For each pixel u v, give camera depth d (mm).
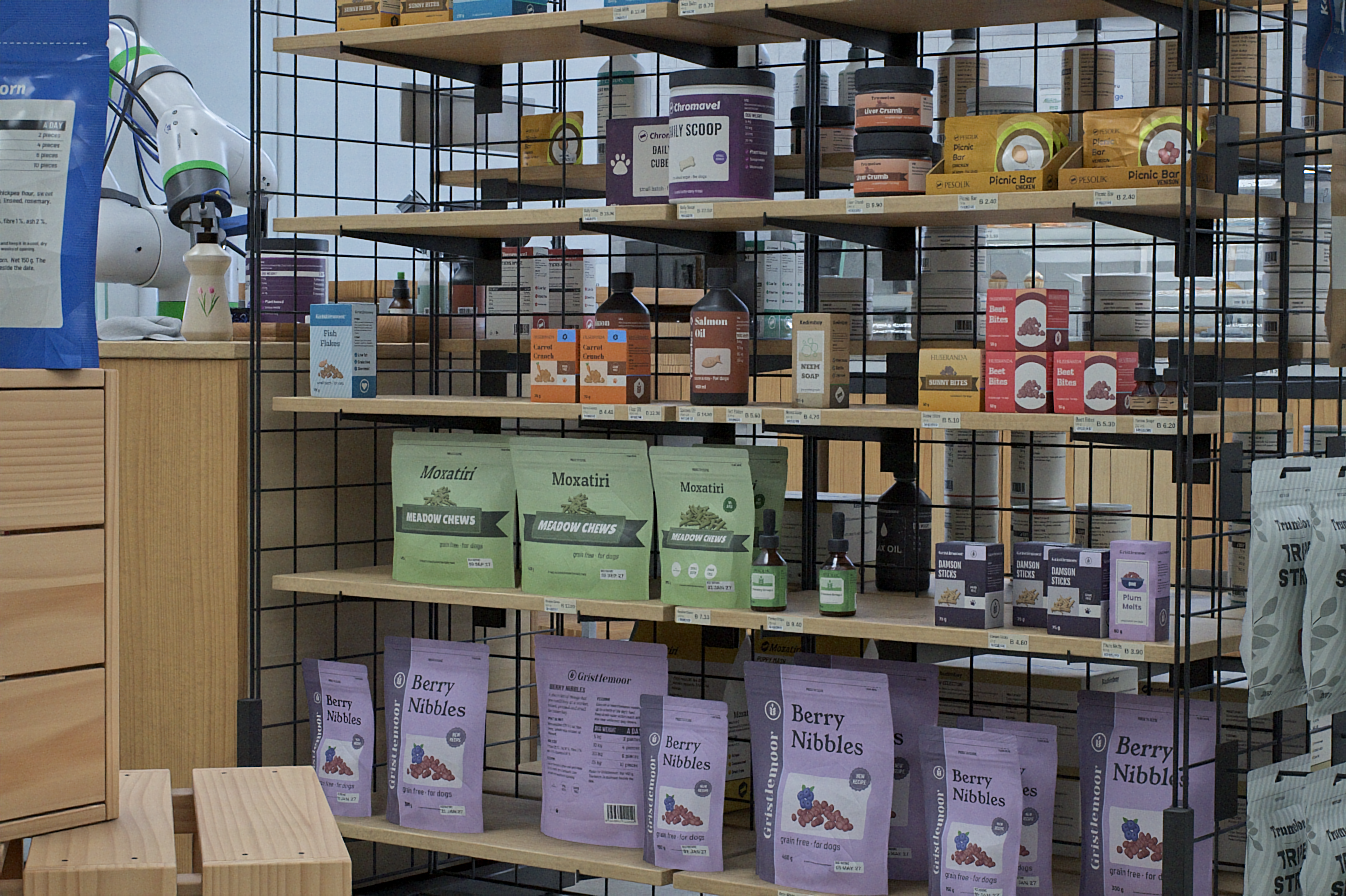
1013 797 2913
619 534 3225
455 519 3388
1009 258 9408
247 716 3516
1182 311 2717
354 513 3731
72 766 1597
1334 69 2761
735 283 3652
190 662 3609
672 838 3168
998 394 2884
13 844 1800
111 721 1623
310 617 3665
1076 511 3157
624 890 4145
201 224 3717
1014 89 3348
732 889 3100
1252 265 9123
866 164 2981
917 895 3030
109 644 1620
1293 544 2739
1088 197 2800
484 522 3371
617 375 3200
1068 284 9340
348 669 3516
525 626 4045
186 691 3615
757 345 3438
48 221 1564
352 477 3725
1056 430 2830
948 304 3287
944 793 2966
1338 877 2691
